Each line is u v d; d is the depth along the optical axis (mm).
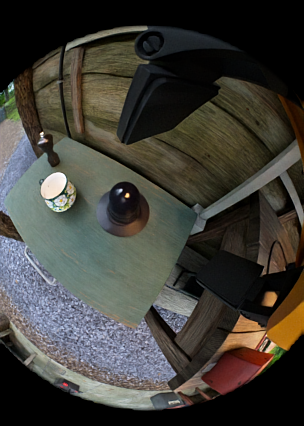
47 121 423
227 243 296
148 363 528
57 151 349
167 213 362
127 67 124
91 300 234
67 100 261
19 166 858
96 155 378
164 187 489
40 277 628
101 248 286
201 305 230
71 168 339
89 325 602
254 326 99
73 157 355
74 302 662
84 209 308
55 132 515
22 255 618
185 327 210
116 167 377
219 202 312
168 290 652
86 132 419
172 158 360
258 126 125
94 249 281
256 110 98
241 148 203
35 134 473
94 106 277
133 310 249
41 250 237
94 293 243
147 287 279
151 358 558
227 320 120
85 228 292
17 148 891
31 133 435
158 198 372
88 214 306
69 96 241
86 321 611
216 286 56
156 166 421
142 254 306
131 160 455
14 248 603
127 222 314
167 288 655
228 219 340
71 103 275
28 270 608
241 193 238
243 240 239
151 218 345
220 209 326
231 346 81
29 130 397
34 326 387
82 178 336
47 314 520
